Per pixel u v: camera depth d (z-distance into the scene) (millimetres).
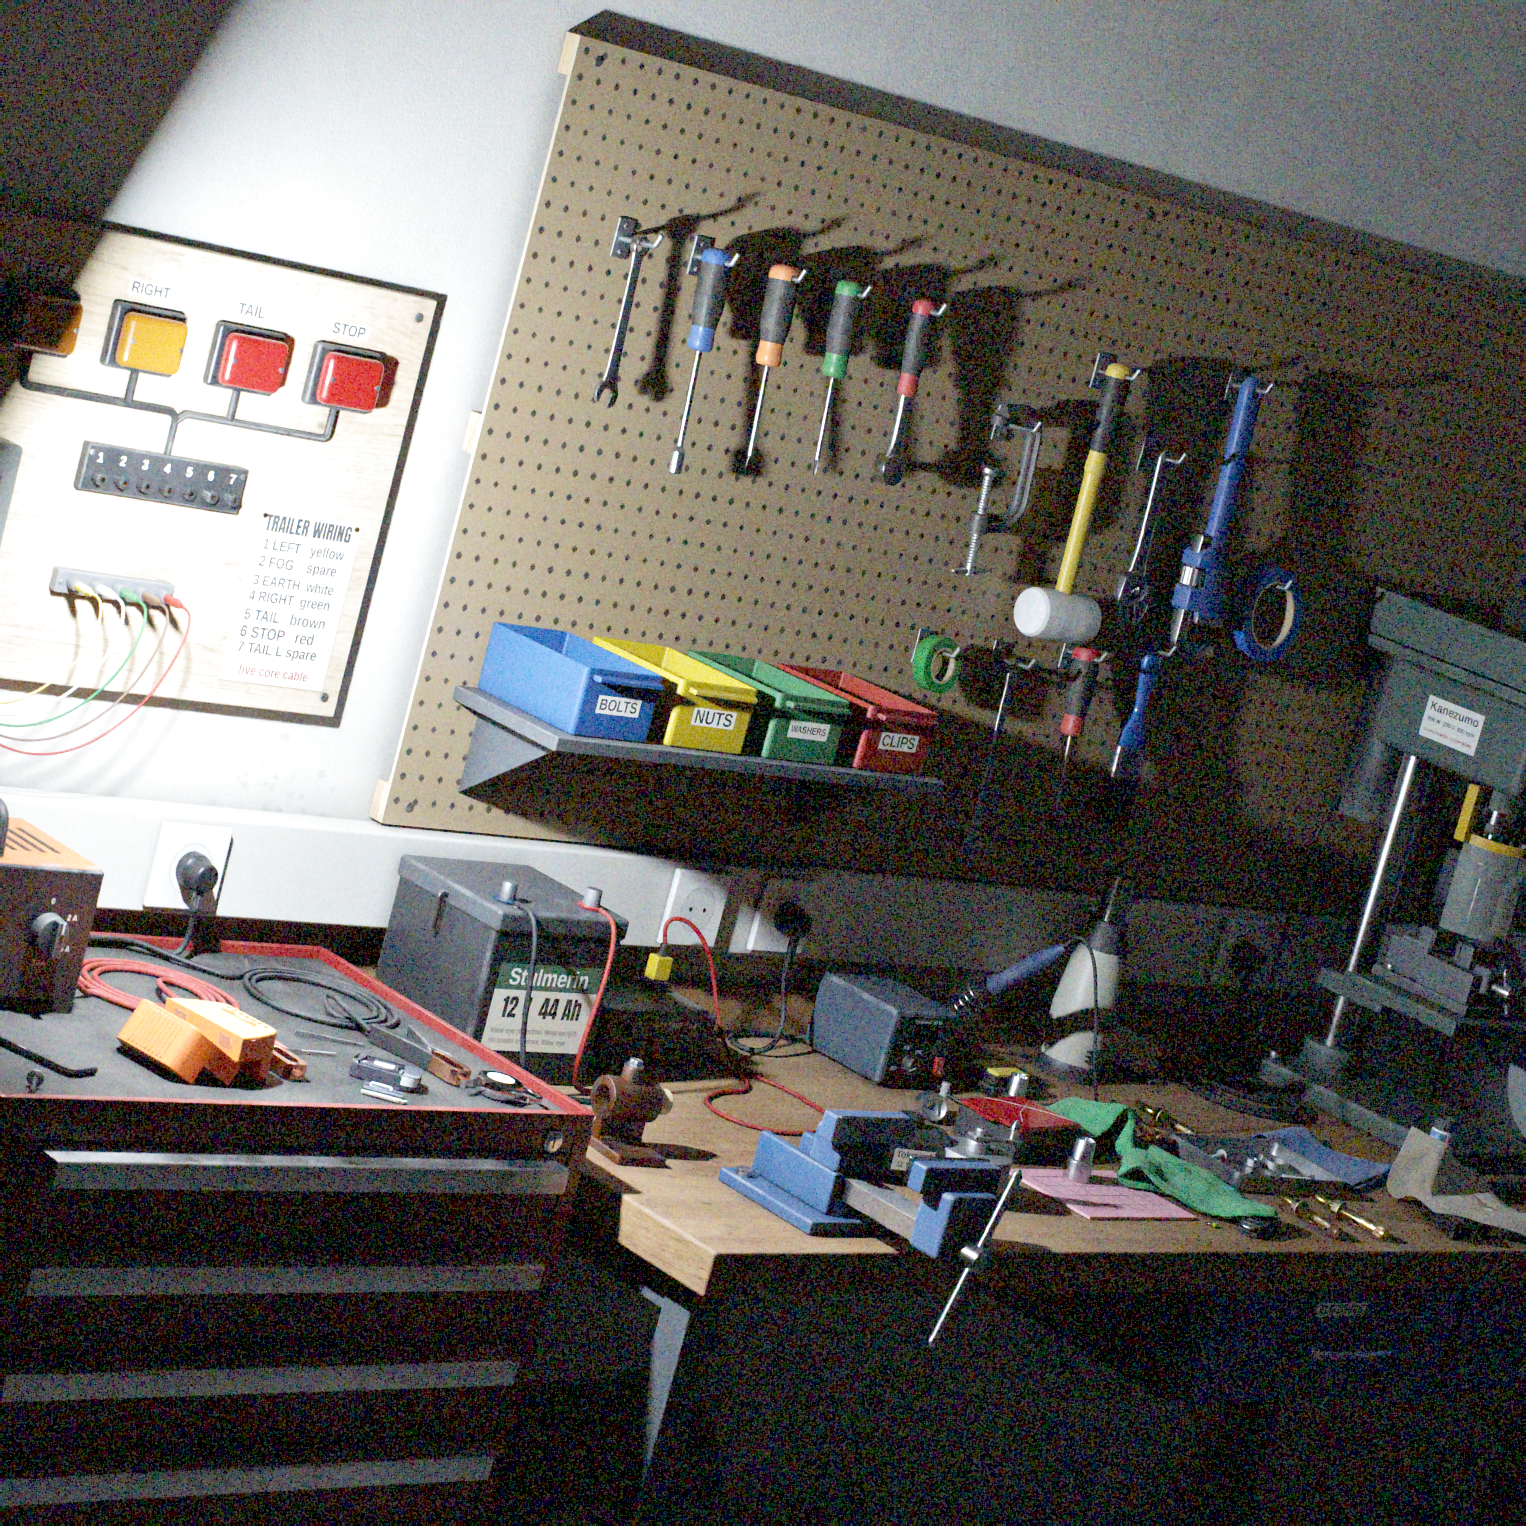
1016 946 4845
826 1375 4920
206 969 3942
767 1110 4301
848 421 4422
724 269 4171
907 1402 5039
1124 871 4970
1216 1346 4340
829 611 4491
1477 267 5115
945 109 4412
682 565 4322
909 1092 4558
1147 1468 5420
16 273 3671
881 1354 4977
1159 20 4594
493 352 4093
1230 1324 4345
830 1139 3894
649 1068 4330
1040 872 4865
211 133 3788
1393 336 5006
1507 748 4968
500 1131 3740
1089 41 4528
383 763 4159
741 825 4500
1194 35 4639
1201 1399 4351
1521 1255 4665
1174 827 5009
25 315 3656
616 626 4285
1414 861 5367
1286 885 5197
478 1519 3876
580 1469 4108
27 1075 3426
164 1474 3546
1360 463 5038
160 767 3970
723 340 4263
